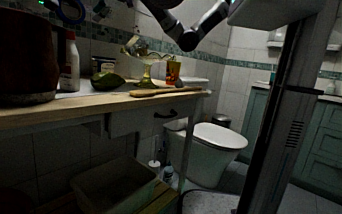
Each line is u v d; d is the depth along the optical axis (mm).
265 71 1918
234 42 2093
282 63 591
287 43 576
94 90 536
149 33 1093
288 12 442
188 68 1548
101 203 844
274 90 611
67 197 852
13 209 576
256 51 1947
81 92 487
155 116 625
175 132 1348
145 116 589
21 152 709
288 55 558
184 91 762
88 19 786
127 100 476
